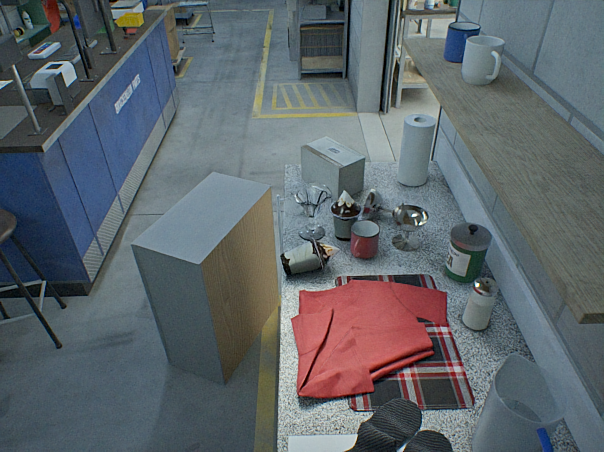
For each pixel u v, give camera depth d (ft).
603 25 2.677
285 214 4.953
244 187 6.485
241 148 12.404
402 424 3.038
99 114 8.440
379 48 12.904
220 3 26.148
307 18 15.283
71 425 6.245
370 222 4.390
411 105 14.438
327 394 3.208
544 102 3.279
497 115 3.123
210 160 11.919
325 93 15.341
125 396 6.577
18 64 9.082
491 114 3.138
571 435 2.980
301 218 4.891
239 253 6.099
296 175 5.582
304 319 3.739
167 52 12.965
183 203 6.199
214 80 16.494
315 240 4.149
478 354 3.487
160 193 10.733
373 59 13.088
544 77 3.329
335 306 3.877
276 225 9.682
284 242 4.581
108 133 8.818
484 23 4.368
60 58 9.122
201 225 5.805
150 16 11.939
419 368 3.387
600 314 1.740
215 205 6.148
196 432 6.134
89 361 7.062
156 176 11.339
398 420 3.061
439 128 5.853
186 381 6.752
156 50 11.956
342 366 3.365
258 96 15.244
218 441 6.032
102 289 8.283
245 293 6.579
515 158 2.661
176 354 6.740
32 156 6.444
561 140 2.824
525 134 2.896
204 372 6.702
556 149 2.736
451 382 3.290
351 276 4.165
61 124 6.862
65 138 7.192
